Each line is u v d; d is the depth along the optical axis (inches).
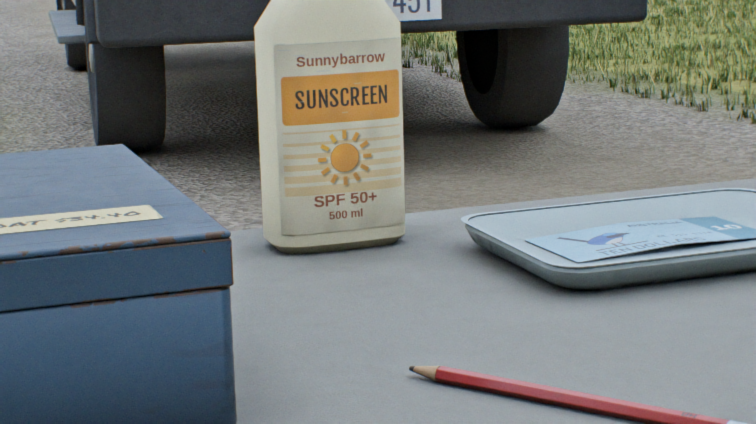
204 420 23.57
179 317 23.11
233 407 23.80
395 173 36.03
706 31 393.19
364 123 35.44
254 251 36.25
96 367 22.82
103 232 23.27
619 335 28.58
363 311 30.73
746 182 43.04
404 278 33.29
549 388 24.79
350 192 35.65
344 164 35.46
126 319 22.84
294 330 29.51
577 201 41.05
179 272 22.98
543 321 29.66
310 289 32.58
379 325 29.69
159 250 22.81
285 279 33.50
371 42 35.13
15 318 22.26
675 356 27.20
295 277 33.65
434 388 25.81
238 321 30.25
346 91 35.14
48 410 22.69
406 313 30.49
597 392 25.37
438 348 28.08
